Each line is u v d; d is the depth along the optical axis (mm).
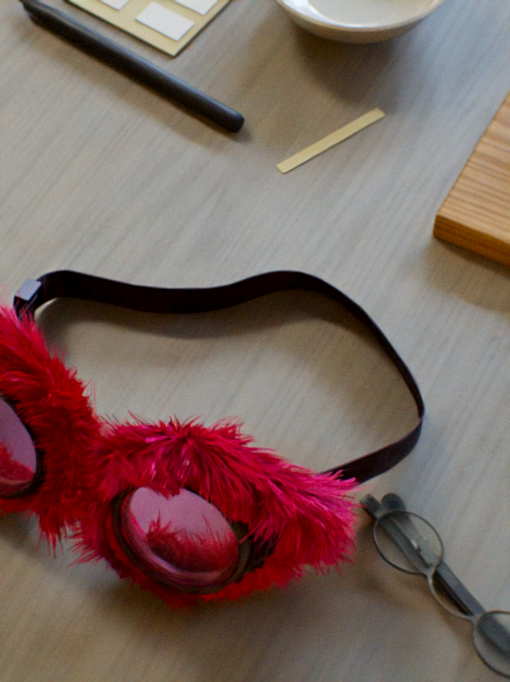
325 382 733
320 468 709
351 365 739
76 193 790
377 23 839
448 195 773
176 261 769
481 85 834
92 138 809
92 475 636
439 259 772
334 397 729
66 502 662
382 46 847
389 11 844
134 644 663
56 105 821
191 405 725
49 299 752
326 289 751
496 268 770
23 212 783
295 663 659
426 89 831
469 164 784
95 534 650
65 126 813
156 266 767
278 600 674
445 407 727
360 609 673
